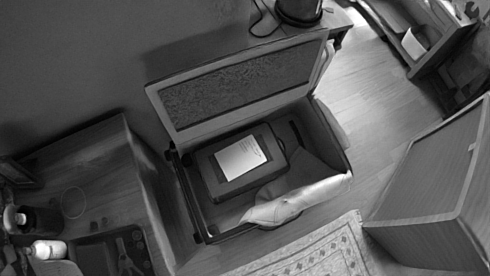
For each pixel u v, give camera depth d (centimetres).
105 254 49.0
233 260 127.0
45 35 35.3
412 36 157.4
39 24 32.6
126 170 58.9
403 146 154.7
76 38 40.0
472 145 77.4
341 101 166.4
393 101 168.4
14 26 29.4
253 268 124.9
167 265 51.0
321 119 79.2
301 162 90.4
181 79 50.6
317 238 131.5
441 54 156.0
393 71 179.6
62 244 49.0
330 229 133.4
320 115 79.9
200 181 87.2
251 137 83.8
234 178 79.0
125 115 71.7
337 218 136.2
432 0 123.3
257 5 79.1
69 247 48.3
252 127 86.0
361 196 141.4
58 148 60.3
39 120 53.6
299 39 54.7
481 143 71.8
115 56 49.5
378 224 115.8
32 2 28.3
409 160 141.4
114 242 51.7
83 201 55.3
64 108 55.3
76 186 56.6
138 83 61.5
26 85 42.0
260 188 86.5
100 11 37.8
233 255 128.1
